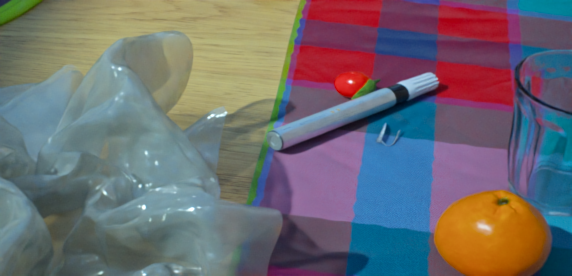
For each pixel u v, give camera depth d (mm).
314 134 743
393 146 754
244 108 779
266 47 849
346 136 759
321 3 912
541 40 892
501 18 917
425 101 803
